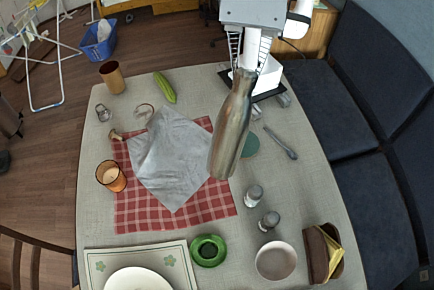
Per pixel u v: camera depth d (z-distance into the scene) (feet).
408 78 2.454
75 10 10.155
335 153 3.221
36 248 1.740
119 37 7.750
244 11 1.165
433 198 2.018
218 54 6.812
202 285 1.461
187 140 2.193
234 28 1.260
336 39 4.076
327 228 1.496
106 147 2.168
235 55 6.606
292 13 1.607
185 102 2.473
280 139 2.186
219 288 1.445
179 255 1.591
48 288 2.989
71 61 7.130
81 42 6.418
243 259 1.576
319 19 4.245
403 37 2.570
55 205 4.136
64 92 6.170
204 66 2.811
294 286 1.412
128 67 6.617
